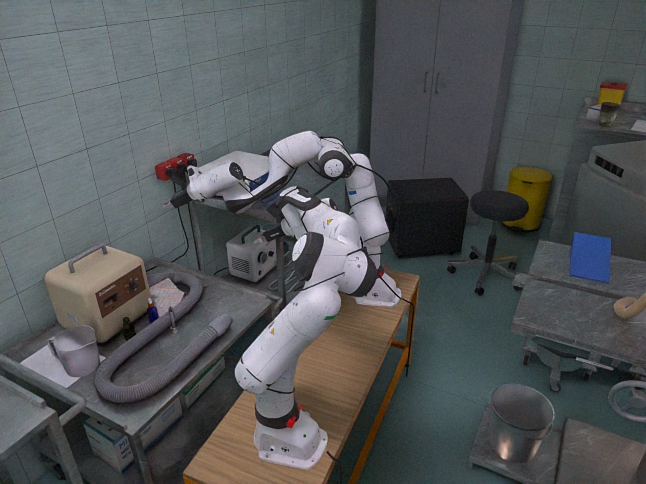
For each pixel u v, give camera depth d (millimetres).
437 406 2313
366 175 1846
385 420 2243
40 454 1914
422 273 3288
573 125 3604
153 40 1991
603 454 2000
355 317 2020
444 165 3722
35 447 1894
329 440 1505
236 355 2613
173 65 2114
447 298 3046
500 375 2483
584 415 2265
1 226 1625
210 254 2645
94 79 1799
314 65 3141
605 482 1894
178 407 1969
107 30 1800
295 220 1541
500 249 3556
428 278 3237
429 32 3361
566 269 1744
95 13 1743
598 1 3219
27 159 1649
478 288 3047
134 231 2136
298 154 1779
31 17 1556
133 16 1883
